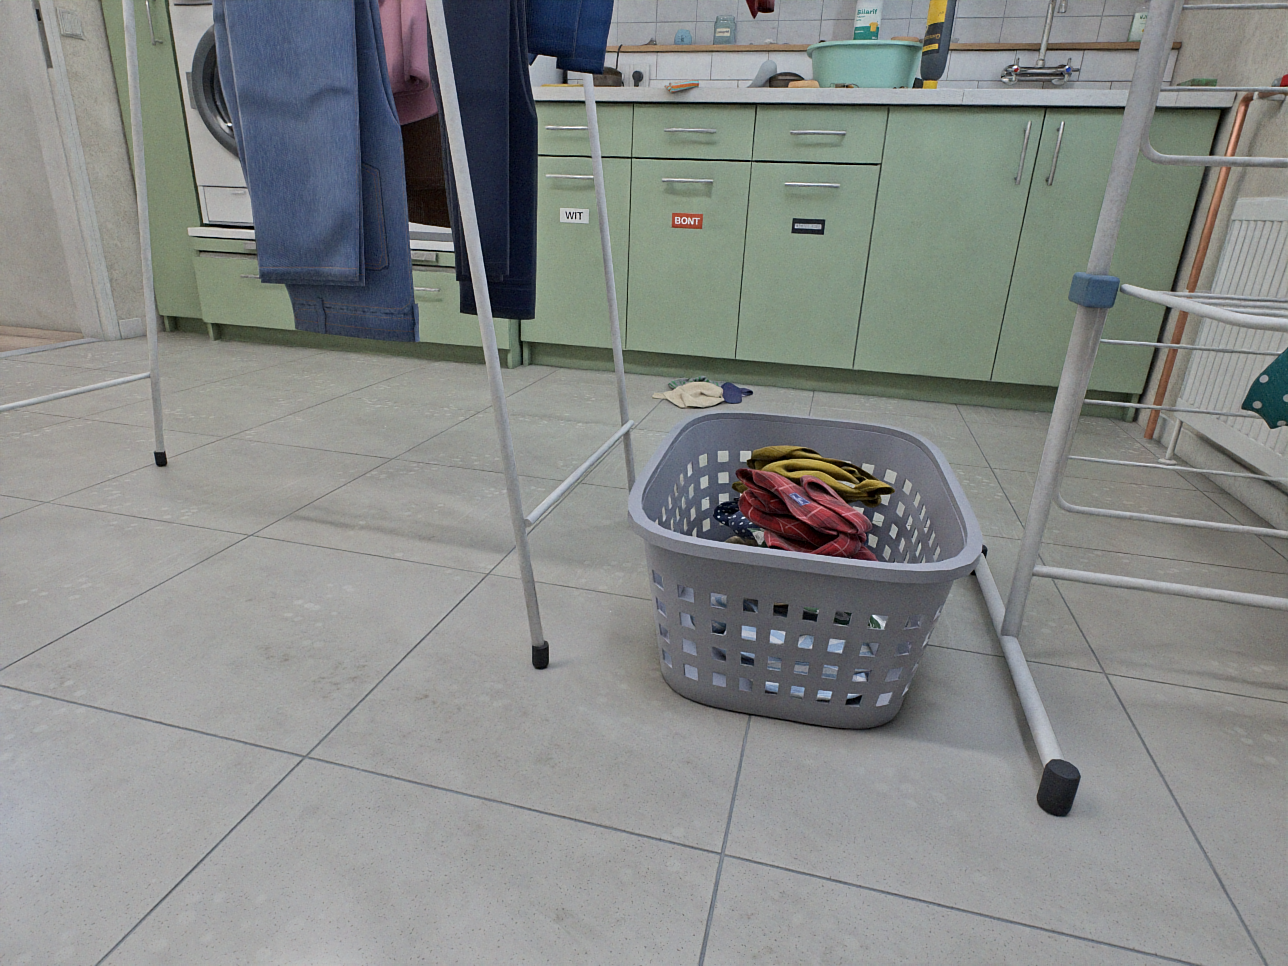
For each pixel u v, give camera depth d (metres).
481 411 2.141
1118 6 2.444
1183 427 1.993
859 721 0.875
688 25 2.773
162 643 0.994
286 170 0.979
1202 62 2.169
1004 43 2.436
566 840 0.714
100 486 1.498
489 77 0.872
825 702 0.869
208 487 1.516
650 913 0.644
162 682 0.916
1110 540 1.441
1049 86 2.454
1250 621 1.165
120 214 2.855
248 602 1.101
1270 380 0.697
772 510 0.951
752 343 2.491
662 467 1.062
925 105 2.155
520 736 0.850
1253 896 0.684
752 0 0.949
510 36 0.877
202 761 0.793
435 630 1.050
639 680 0.958
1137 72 0.780
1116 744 0.877
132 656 0.964
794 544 0.956
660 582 1.026
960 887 0.681
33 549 1.232
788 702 0.878
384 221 0.992
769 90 2.209
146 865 0.669
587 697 0.921
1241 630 1.137
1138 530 1.494
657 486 1.027
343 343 2.864
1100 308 0.885
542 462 1.740
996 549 1.381
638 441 1.924
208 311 2.897
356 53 0.921
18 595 1.094
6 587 1.114
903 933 0.635
